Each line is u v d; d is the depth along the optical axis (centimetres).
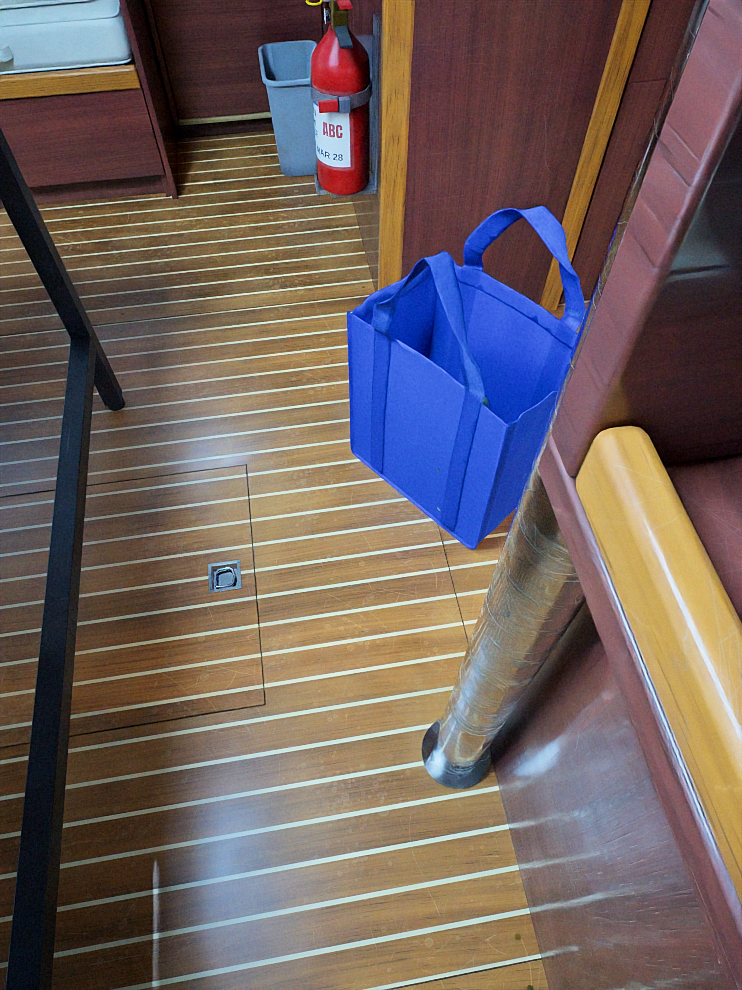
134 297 166.3
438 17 106.7
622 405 13.5
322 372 152.4
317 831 101.4
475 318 120.3
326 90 121.5
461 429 105.1
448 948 93.4
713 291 11.2
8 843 100.6
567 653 65.9
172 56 183.5
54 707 90.0
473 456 107.0
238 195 189.2
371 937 94.1
